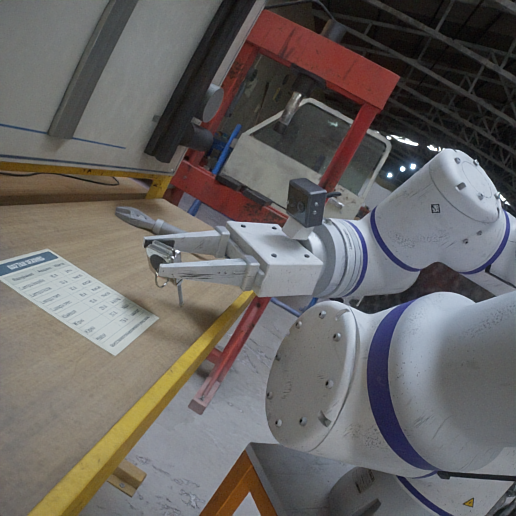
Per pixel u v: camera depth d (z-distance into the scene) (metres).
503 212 0.480
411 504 0.471
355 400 0.351
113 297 0.430
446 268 1.596
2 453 0.203
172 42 0.605
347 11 8.526
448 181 0.426
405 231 0.476
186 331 0.449
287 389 0.438
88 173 0.635
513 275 0.476
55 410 0.252
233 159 3.091
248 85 7.703
